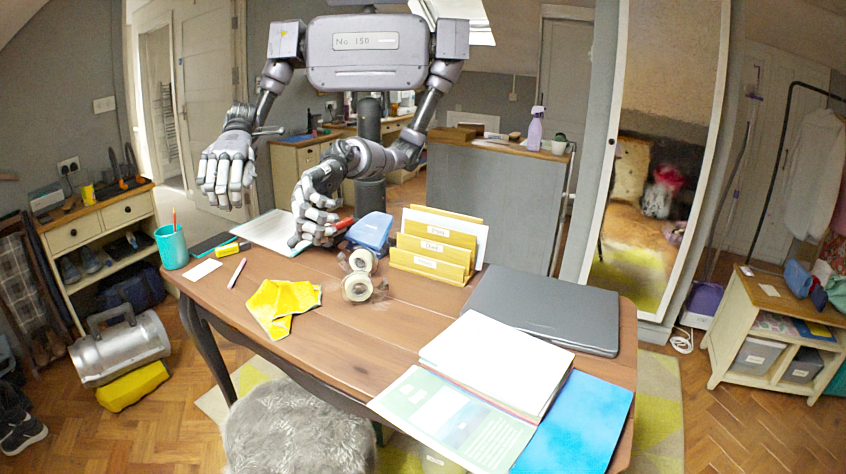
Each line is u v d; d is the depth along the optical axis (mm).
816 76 1800
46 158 1301
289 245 900
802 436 954
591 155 1634
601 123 1558
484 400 510
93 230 1392
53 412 998
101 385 1071
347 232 980
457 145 2104
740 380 1295
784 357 1179
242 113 1018
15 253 1047
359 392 552
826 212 1135
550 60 3056
